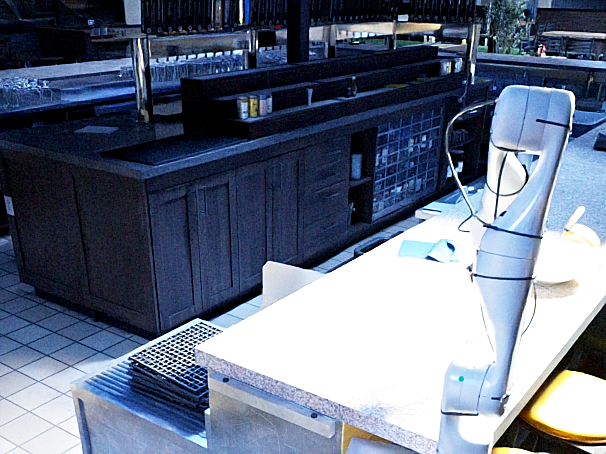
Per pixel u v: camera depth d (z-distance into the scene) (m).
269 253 4.524
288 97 4.501
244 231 4.240
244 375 1.637
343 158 4.927
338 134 4.783
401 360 1.663
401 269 2.182
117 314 4.018
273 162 4.275
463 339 1.765
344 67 5.239
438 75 6.001
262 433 1.682
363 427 1.479
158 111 4.677
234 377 1.661
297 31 5.117
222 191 3.976
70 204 3.864
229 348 1.703
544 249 2.190
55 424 3.261
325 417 1.534
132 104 6.158
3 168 4.104
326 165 4.773
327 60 5.159
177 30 4.575
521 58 8.125
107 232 3.786
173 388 1.989
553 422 2.172
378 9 6.454
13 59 8.479
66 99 5.730
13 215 4.240
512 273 1.030
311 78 4.941
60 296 4.292
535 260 1.037
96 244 3.886
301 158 4.506
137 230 3.633
